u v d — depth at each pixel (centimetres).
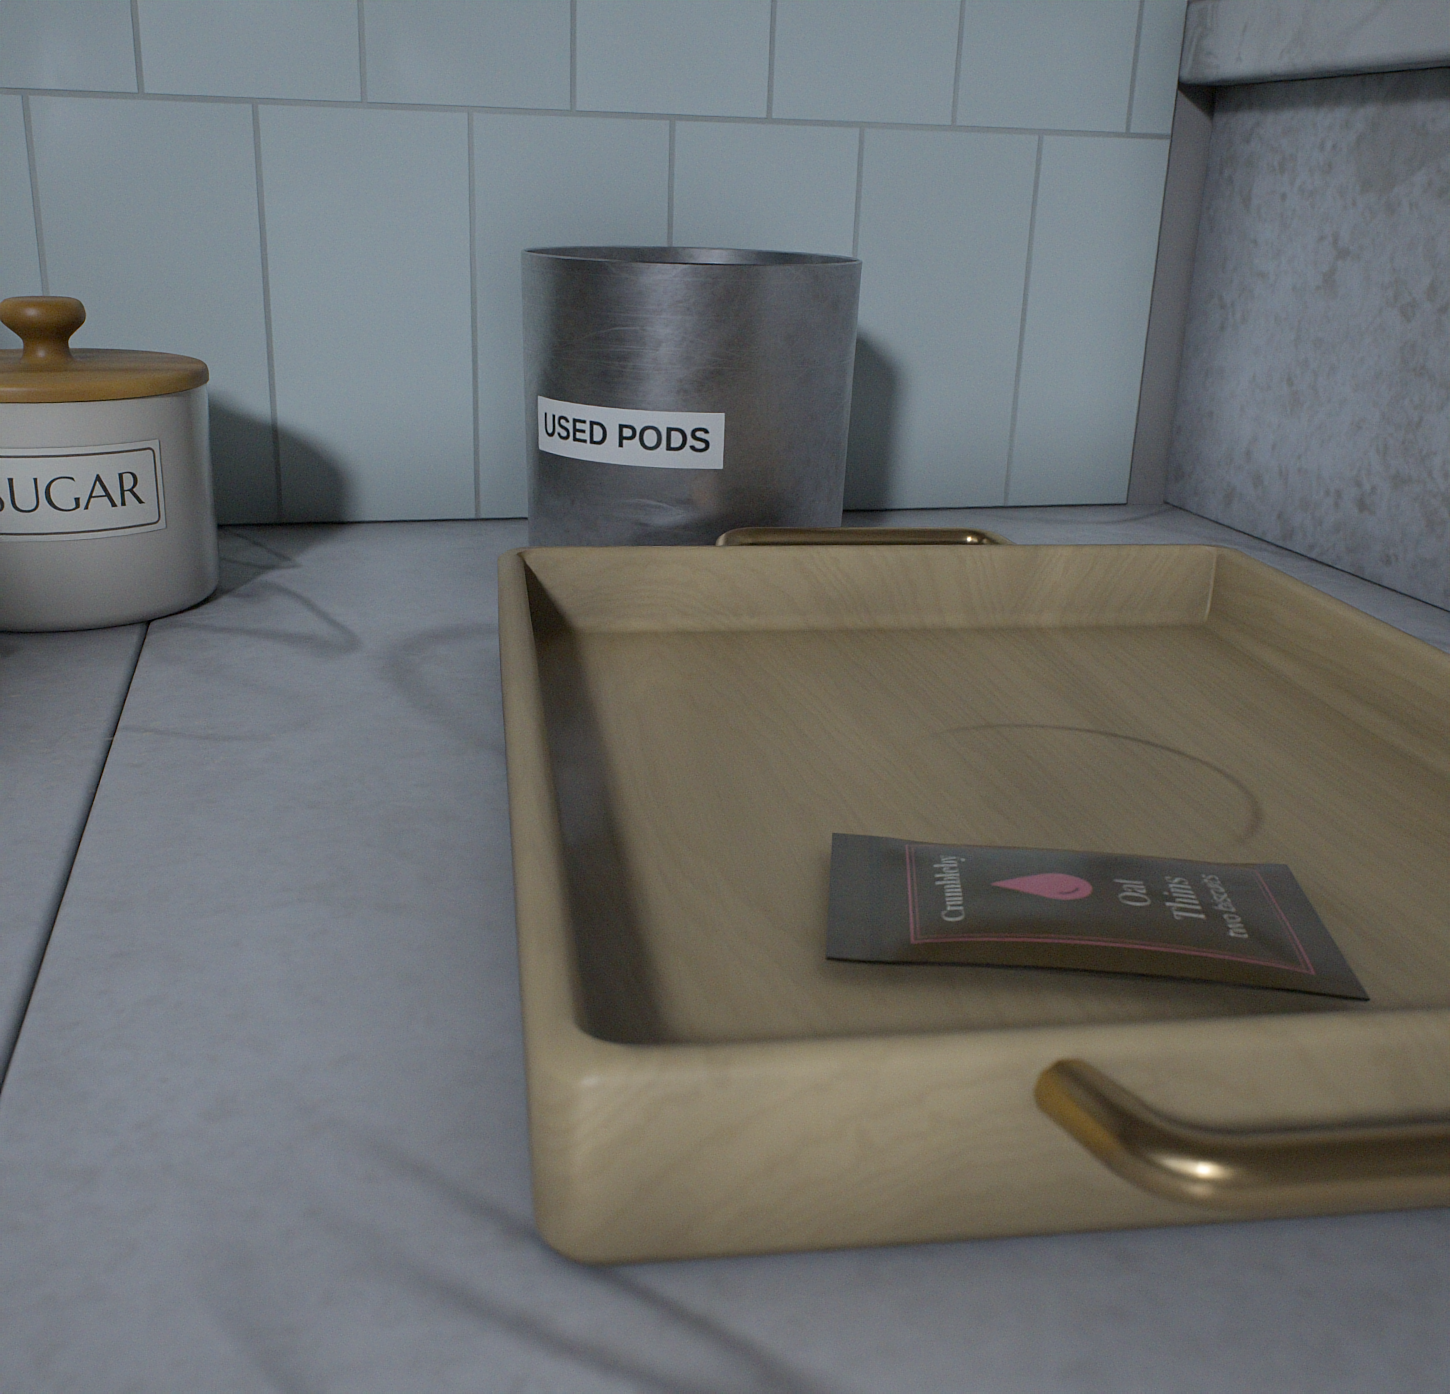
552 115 55.6
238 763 34.8
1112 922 25.2
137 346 54.8
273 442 57.0
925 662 41.3
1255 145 59.5
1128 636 44.3
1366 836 30.9
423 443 58.3
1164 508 66.1
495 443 59.0
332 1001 25.0
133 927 27.2
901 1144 18.8
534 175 56.1
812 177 58.6
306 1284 18.6
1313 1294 19.0
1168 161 62.8
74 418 42.2
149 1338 17.7
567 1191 18.5
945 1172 19.0
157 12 51.5
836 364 48.3
